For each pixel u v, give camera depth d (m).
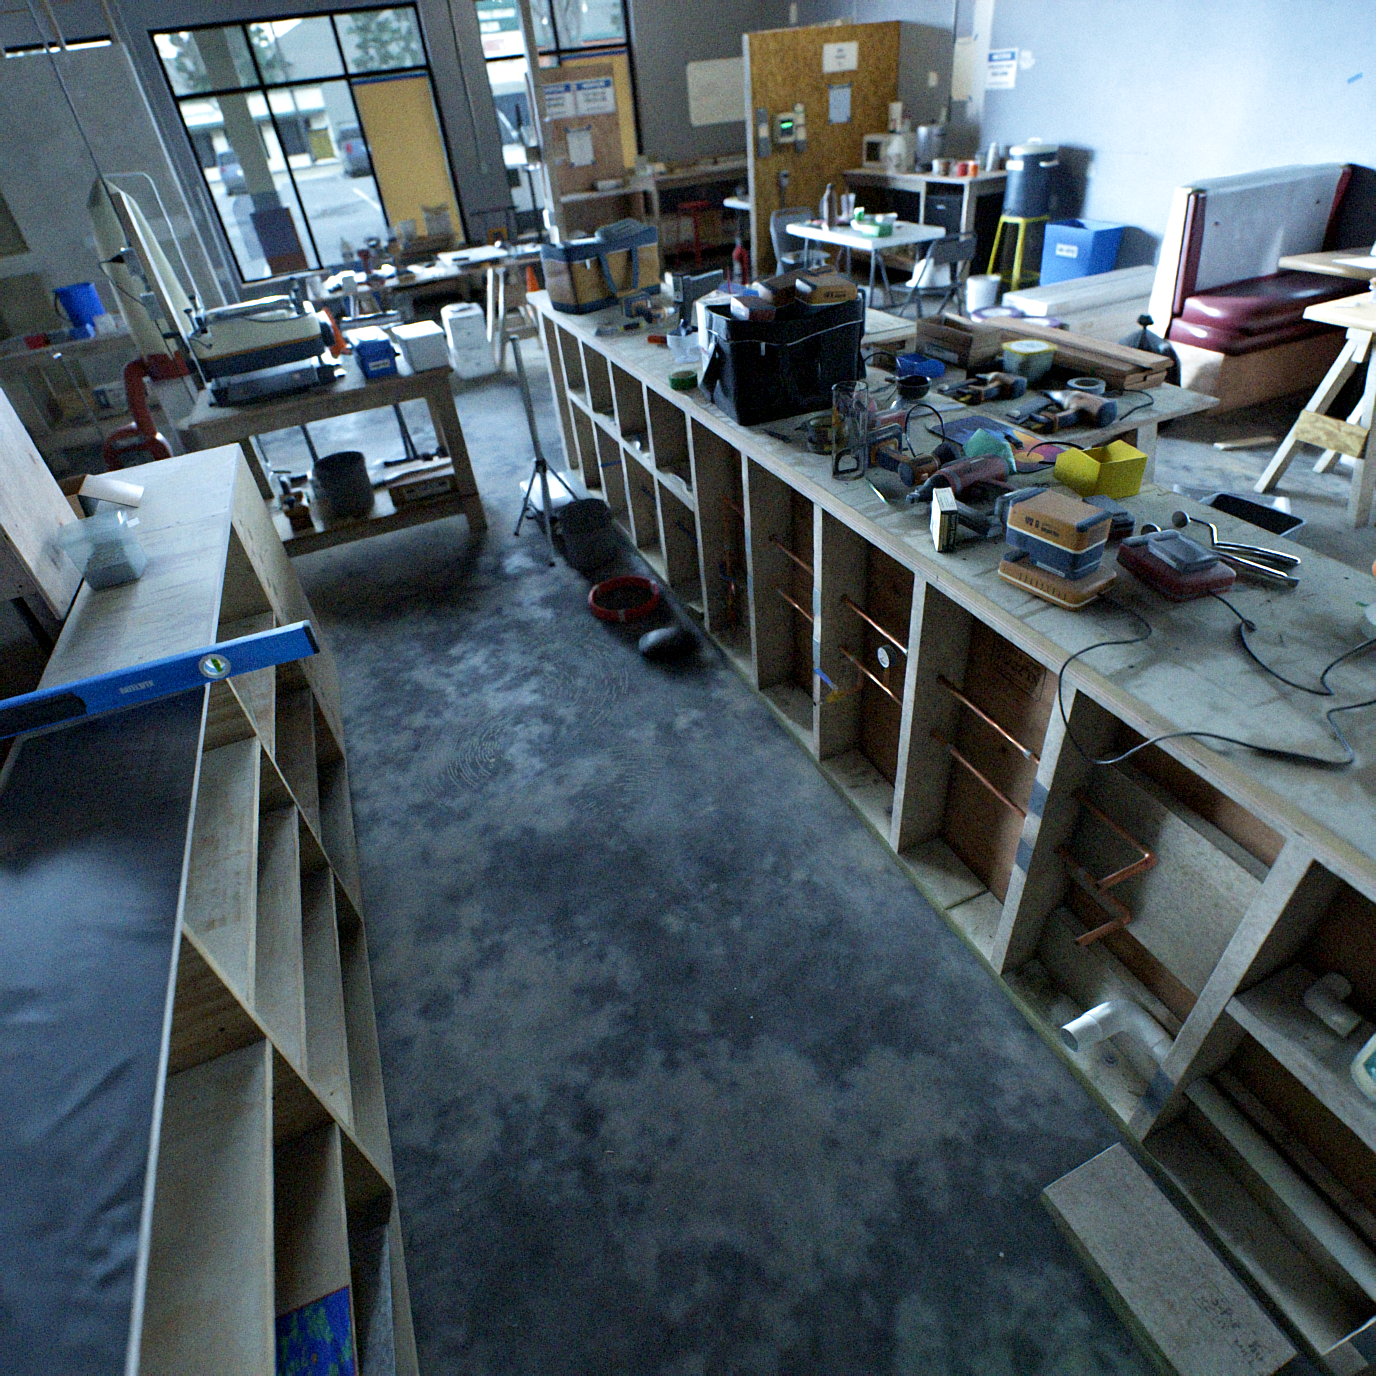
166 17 7.107
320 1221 1.185
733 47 8.995
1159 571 1.336
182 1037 1.078
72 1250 0.681
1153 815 1.358
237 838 1.382
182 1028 1.069
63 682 1.437
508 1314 1.416
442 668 3.088
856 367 2.154
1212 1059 1.359
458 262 5.822
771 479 2.285
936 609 1.658
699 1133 1.636
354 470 3.758
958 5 6.387
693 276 2.944
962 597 1.460
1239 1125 1.332
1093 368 2.684
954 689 1.741
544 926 2.086
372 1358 1.278
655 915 2.080
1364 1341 1.130
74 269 6.265
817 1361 1.321
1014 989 1.778
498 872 2.247
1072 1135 1.560
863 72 7.131
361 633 3.357
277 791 1.702
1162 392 2.614
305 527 3.776
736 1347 1.347
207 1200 0.967
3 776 1.233
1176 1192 1.443
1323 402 3.235
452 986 1.969
